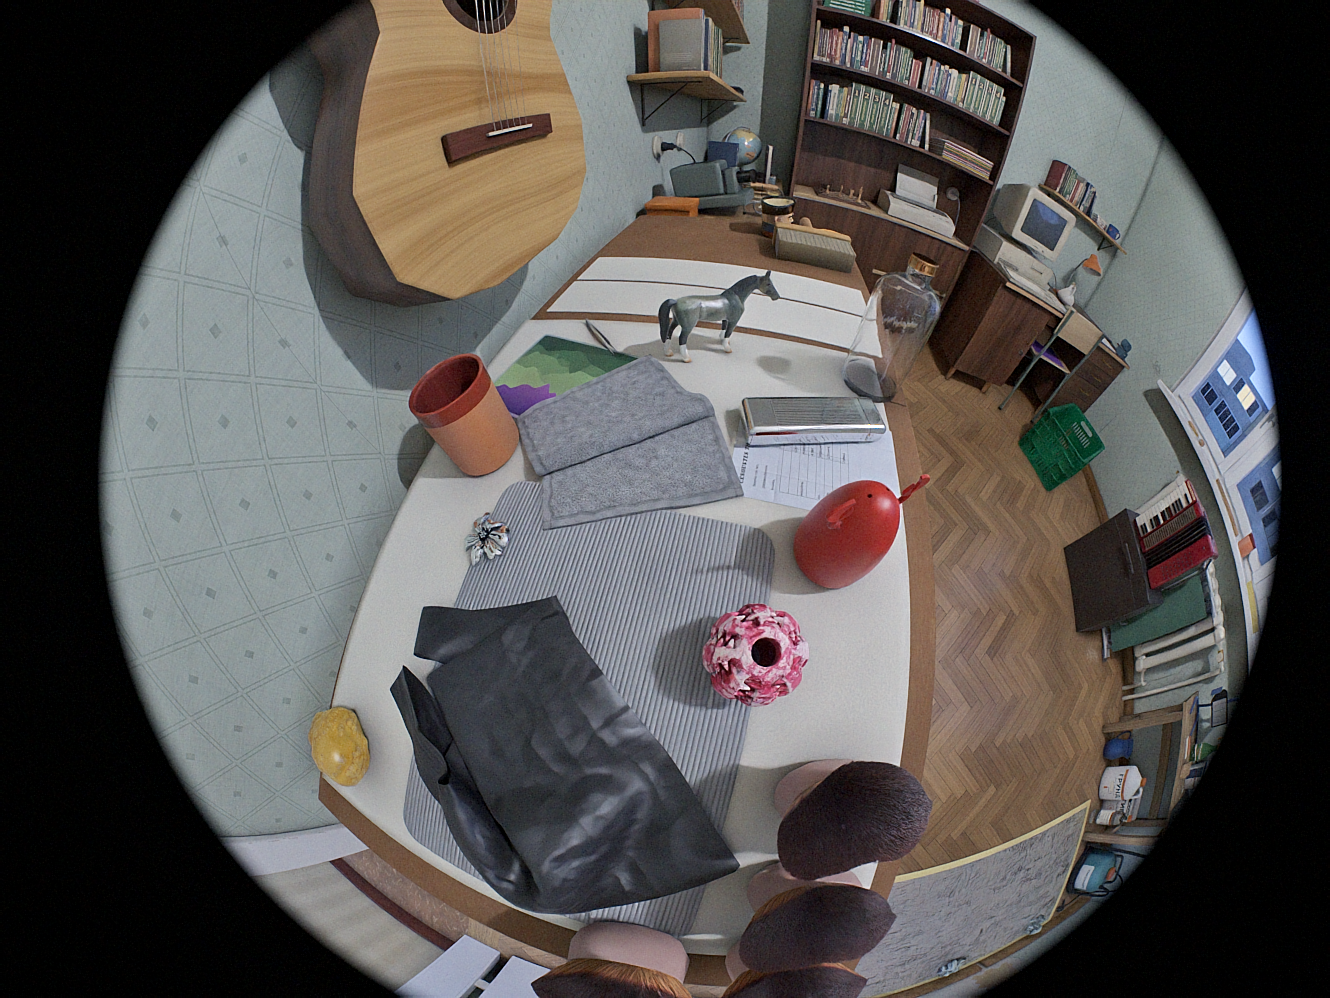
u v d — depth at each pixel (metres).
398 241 0.152
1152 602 0.464
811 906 0.087
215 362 0.078
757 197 1.013
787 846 0.112
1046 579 0.998
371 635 0.225
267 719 0.107
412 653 0.223
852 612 0.256
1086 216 0.651
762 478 0.322
